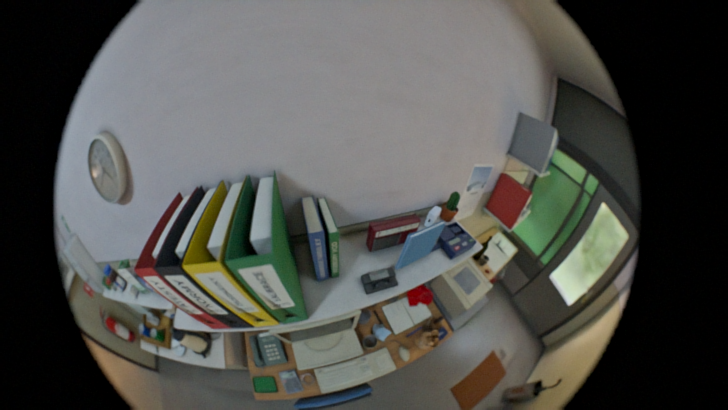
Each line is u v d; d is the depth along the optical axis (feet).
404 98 1.344
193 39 0.423
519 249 4.614
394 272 1.666
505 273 5.307
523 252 4.399
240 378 2.689
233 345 2.161
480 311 4.656
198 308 0.762
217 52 0.614
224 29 0.506
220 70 0.722
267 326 1.188
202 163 1.083
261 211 0.952
